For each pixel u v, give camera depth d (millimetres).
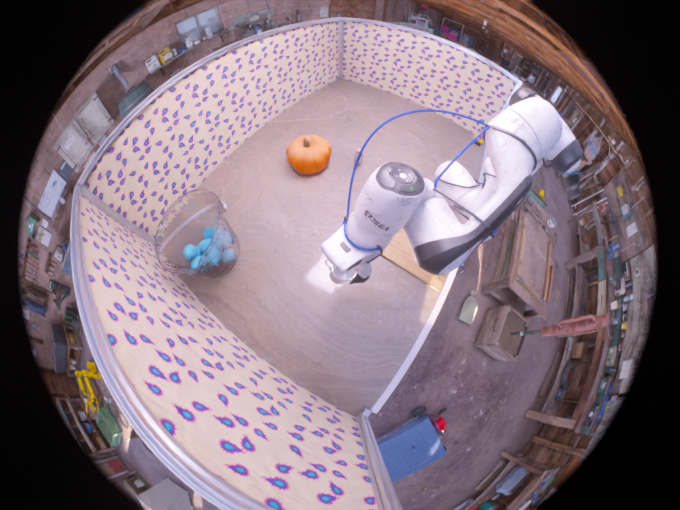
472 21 3042
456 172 466
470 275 1680
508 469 692
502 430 1108
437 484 948
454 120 1136
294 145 830
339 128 1057
